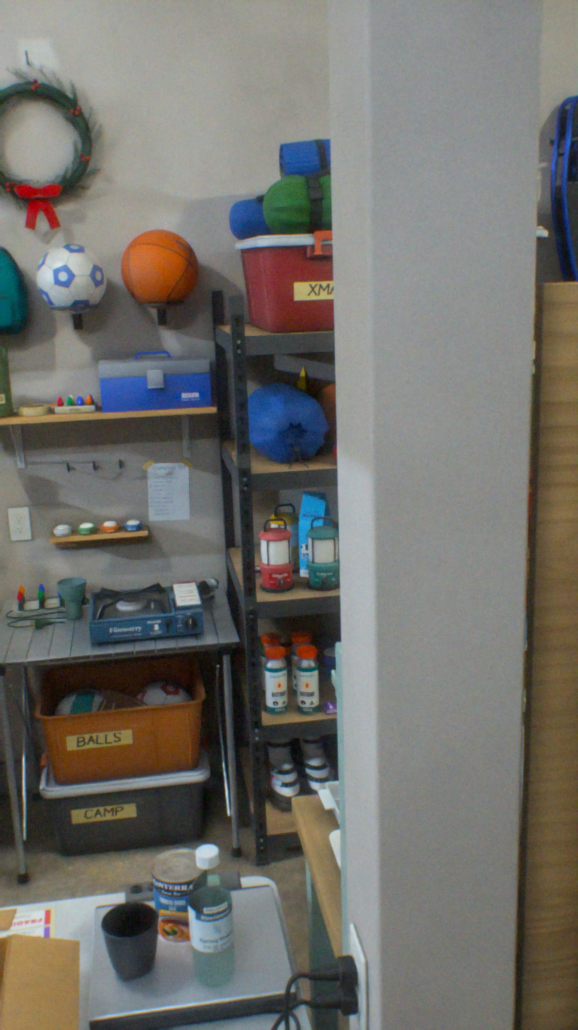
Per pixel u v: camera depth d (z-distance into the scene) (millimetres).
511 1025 1099
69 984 1328
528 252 889
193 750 3069
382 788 1000
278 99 3077
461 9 830
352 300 941
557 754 1069
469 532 946
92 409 3022
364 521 958
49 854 3112
